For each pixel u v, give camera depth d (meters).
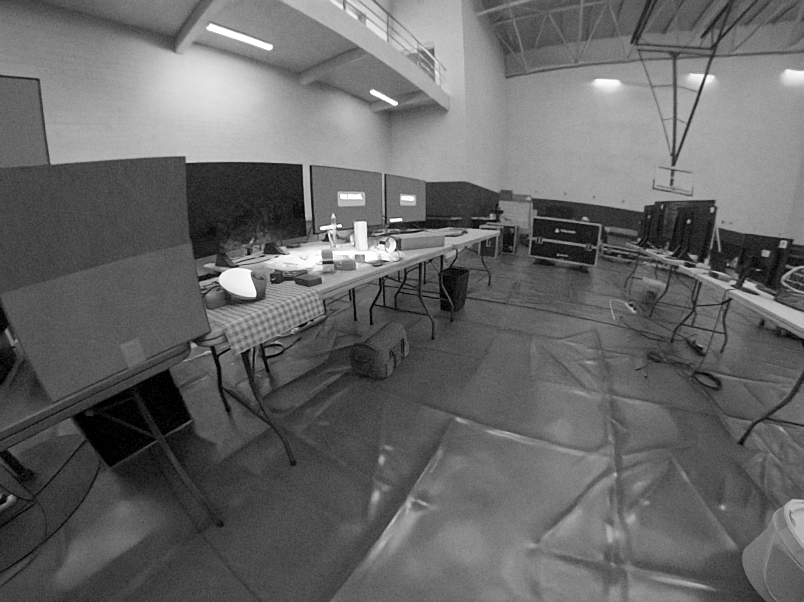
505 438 1.220
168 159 0.420
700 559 0.479
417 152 8.557
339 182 2.202
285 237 1.867
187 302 0.569
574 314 2.693
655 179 8.264
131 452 0.932
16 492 0.523
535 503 0.873
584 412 1.326
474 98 7.880
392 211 2.986
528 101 12.038
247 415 1.347
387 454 1.160
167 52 2.543
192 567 0.567
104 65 1.898
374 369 1.659
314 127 5.910
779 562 0.297
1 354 0.344
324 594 0.582
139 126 2.693
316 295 0.951
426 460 1.125
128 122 2.523
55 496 0.589
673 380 1.467
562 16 7.459
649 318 2.556
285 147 5.386
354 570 0.668
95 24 1.562
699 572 0.445
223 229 1.436
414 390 1.608
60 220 0.274
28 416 0.253
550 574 0.604
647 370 1.626
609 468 0.956
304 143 5.808
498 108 11.036
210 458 1.034
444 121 7.724
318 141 6.159
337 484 0.998
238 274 0.824
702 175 8.723
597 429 1.192
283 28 3.130
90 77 1.819
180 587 0.495
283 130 5.188
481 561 0.688
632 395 1.397
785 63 4.407
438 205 8.856
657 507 0.715
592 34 8.405
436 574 0.658
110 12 1.563
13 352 0.407
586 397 1.443
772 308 0.791
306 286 1.016
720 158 7.871
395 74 5.478
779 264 0.841
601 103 10.172
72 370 0.334
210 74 3.331
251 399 1.478
